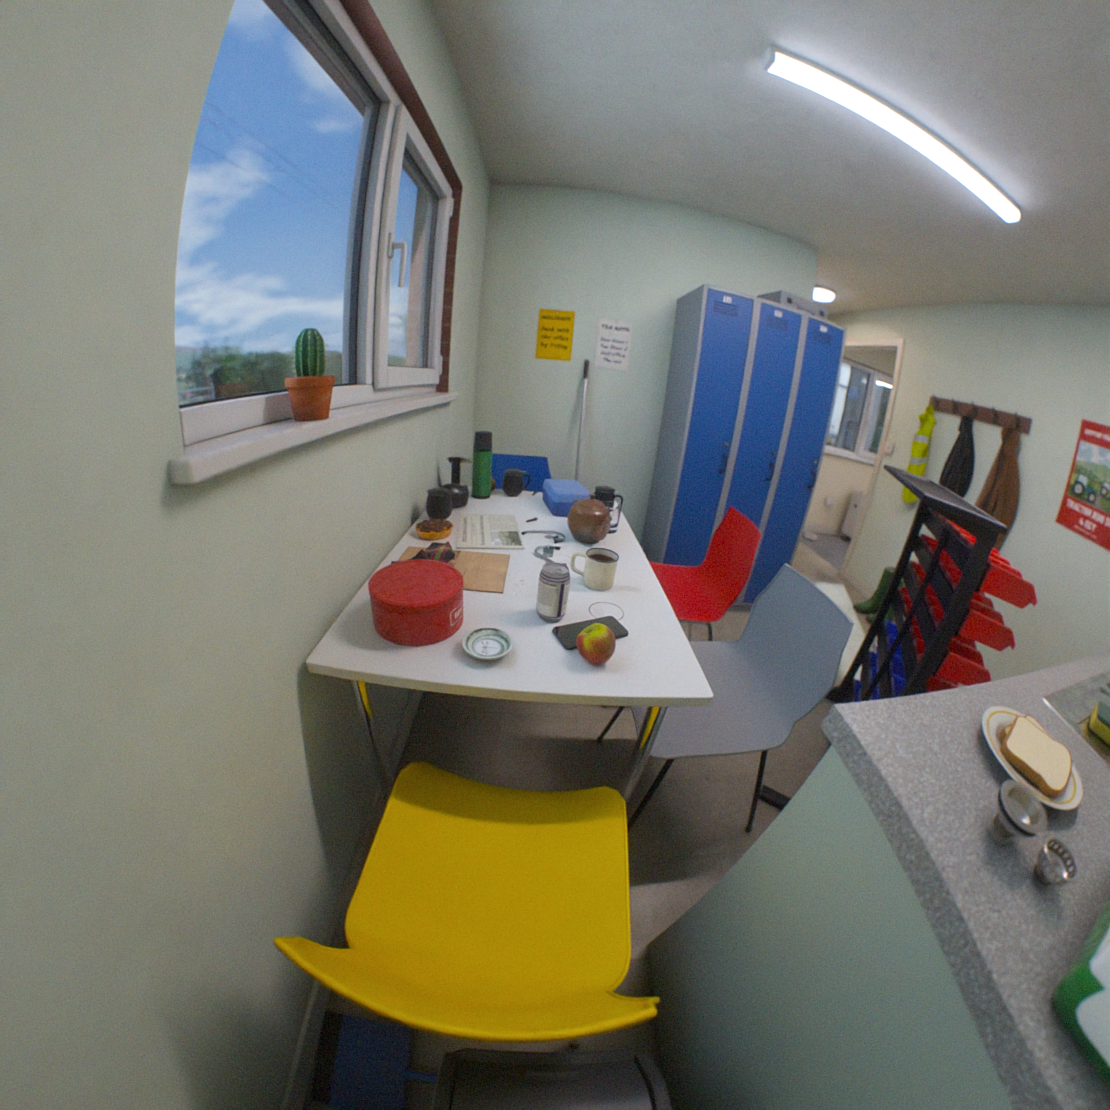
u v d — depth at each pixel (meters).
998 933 0.100
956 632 0.674
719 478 2.006
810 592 0.958
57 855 0.133
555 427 2.353
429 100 0.698
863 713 0.371
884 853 0.249
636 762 0.808
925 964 0.137
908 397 2.192
